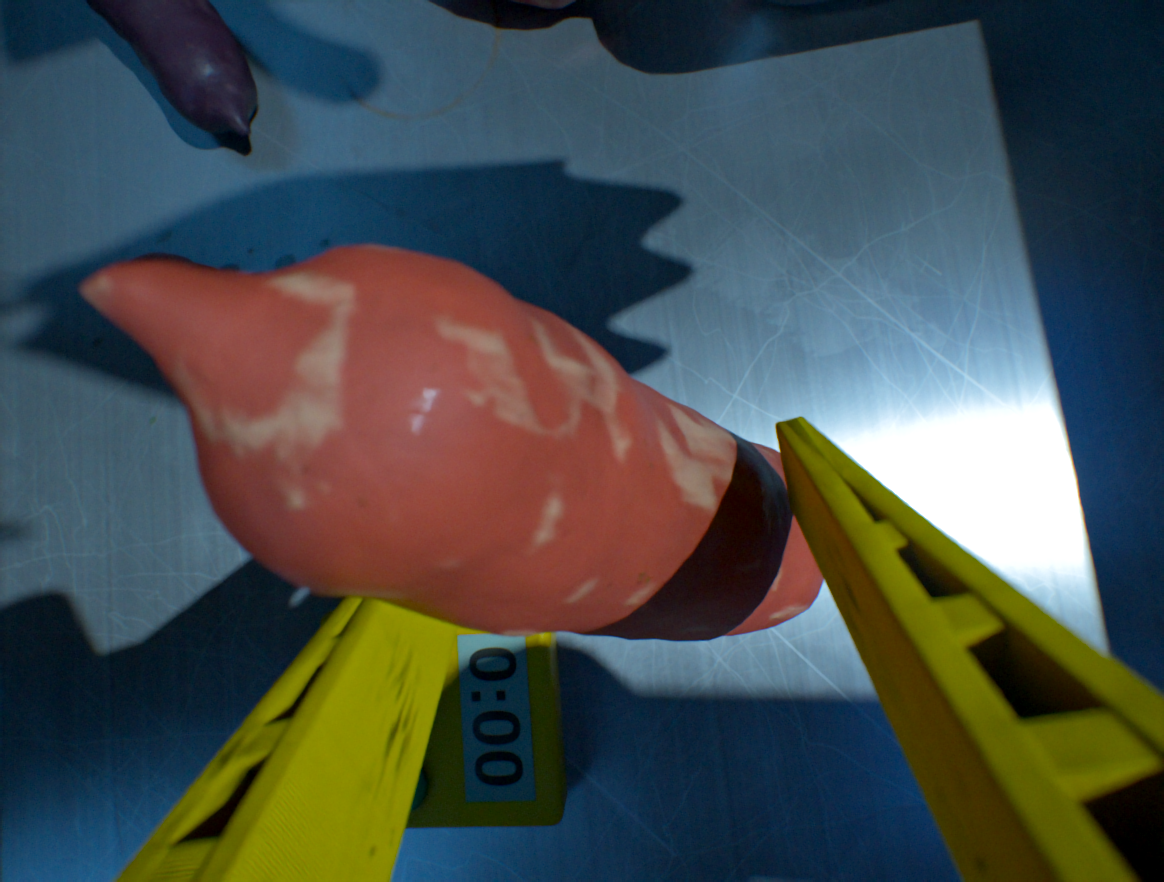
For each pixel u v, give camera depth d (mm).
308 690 65
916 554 54
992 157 228
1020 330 220
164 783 241
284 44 268
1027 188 225
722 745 218
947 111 231
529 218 247
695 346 234
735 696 219
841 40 239
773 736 216
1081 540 211
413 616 79
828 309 229
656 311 237
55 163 276
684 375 233
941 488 218
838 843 210
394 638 73
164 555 251
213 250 262
